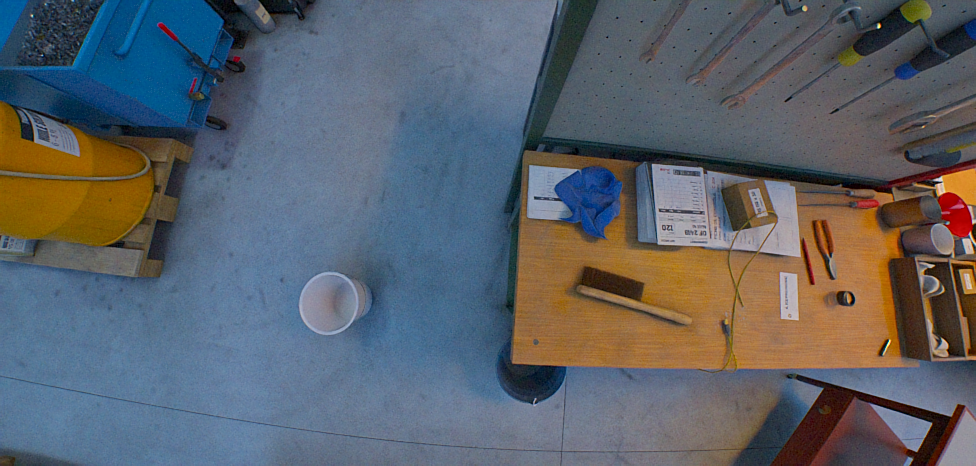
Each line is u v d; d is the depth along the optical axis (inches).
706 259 30.10
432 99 69.78
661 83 21.09
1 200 36.01
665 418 57.78
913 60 14.67
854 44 14.54
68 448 51.47
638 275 29.53
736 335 28.65
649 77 20.63
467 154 67.36
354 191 64.78
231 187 63.93
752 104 21.98
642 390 58.79
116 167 50.66
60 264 53.52
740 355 28.27
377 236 63.07
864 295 29.96
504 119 69.39
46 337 55.53
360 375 57.50
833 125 23.05
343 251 62.17
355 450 54.63
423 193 65.24
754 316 29.09
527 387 53.82
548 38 41.17
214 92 68.50
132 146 58.88
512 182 45.40
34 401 52.81
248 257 61.08
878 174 30.81
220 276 60.03
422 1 75.61
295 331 58.59
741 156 30.77
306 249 61.94
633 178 31.54
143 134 65.72
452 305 60.91
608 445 56.47
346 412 55.98
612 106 24.68
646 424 57.46
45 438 51.53
